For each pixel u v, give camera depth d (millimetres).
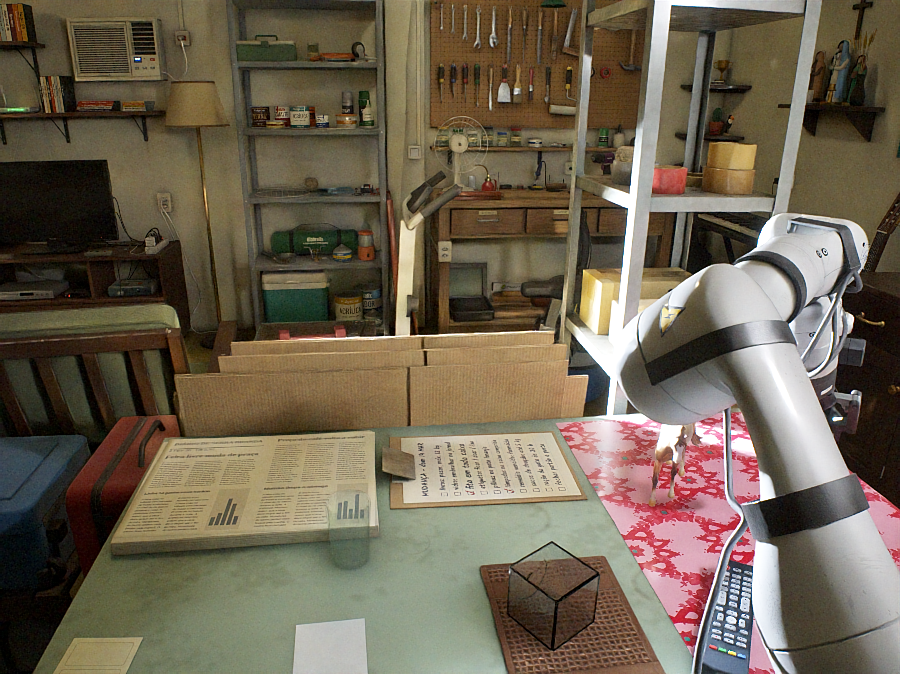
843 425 812
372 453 1121
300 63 3256
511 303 3995
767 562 376
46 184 3363
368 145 3782
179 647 739
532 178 3972
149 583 839
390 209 3446
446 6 3547
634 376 450
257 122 3519
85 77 3348
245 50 3272
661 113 3927
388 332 3829
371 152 3798
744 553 905
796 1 1102
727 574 827
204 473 1053
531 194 3686
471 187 3930
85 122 3537
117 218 3743
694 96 1527
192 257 3880
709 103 3941
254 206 3796
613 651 739
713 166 1264
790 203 3350
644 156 1163
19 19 3176
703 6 1087
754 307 412
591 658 730
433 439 1207
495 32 3594
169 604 804
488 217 3490
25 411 1776
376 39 3577
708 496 1040
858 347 808
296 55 3431
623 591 837
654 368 433
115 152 3614
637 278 1246
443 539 937
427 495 1035
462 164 3889
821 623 347
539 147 3805
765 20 1223
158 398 1850
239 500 983
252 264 3585
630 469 1118
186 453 1112
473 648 747
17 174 3328
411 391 1229
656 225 3625
